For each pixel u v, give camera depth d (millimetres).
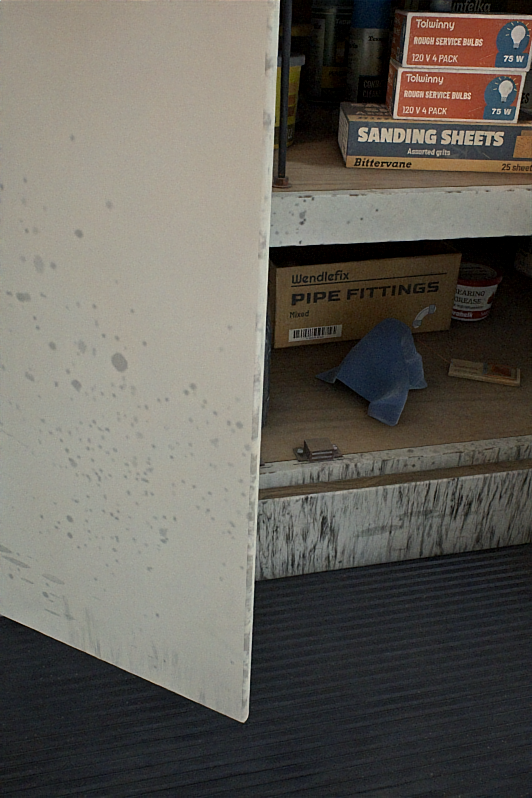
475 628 820
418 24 756
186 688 576
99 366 465
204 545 495
